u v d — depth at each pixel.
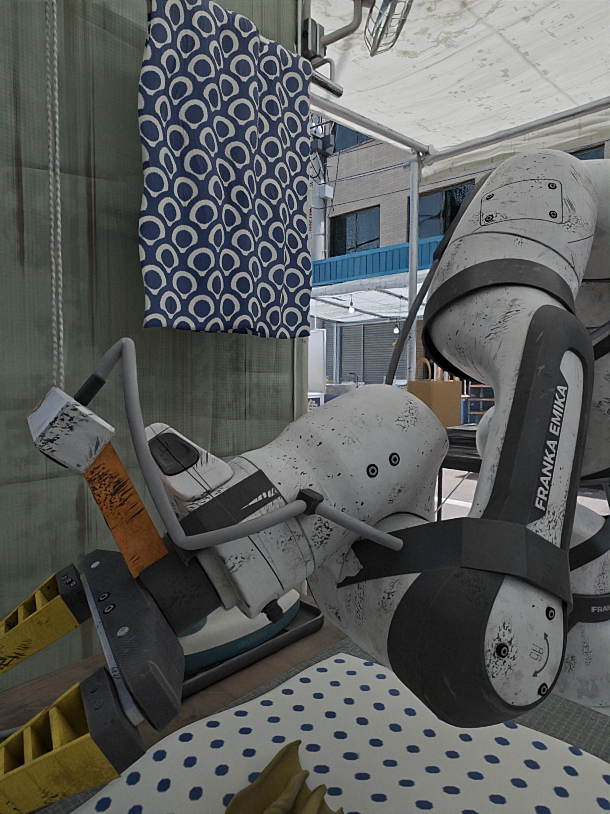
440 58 1.928
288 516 0.279
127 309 0.723
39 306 0.638
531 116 2.537
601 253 0.465
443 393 2.146
